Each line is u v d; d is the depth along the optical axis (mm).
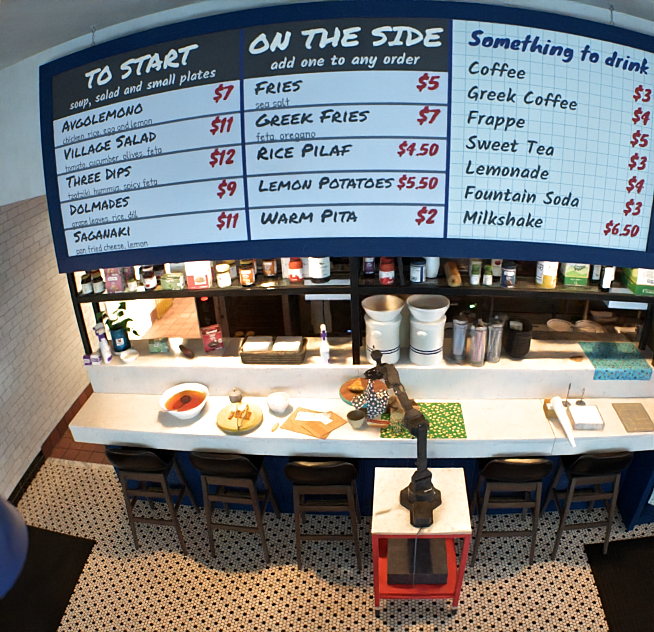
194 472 3219
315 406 2927
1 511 641
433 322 2773
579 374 2922
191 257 1877
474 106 1607
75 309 2696
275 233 1850
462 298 5053
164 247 1851
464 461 3147
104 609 2491
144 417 2779
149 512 3289
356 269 2615
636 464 3137
